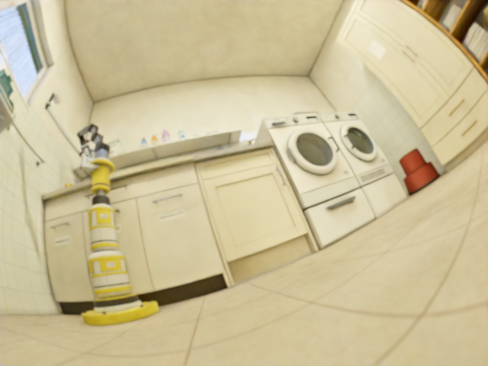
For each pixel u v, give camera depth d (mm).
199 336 311
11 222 457
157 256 986
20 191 616
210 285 1024
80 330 346
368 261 410
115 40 1529
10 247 382
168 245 1028
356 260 484
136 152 1692
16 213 534
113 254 737
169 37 1843
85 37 1239
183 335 332
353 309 213
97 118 2016
